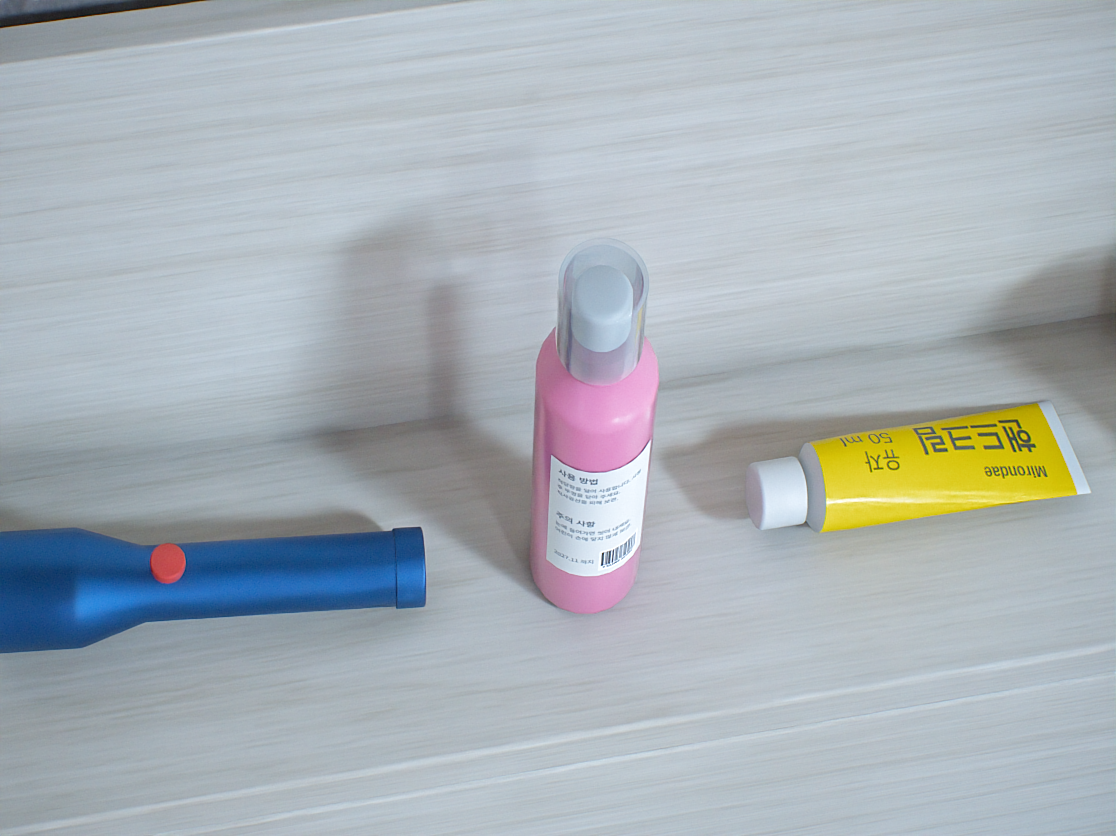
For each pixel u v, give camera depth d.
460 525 0.787
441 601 0.775
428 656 0.766
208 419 0.783
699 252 0.760
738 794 0.809
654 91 0.695
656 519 0.790
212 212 0.702
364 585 0.756
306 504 0.790
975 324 0.821
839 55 0.697
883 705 0.775
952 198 0.761
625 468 0.708
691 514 0.791
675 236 0.751
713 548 0.786
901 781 0.825
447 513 0.789
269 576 0.752
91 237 0.701
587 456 0.699
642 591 0.778
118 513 0.787
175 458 0.797
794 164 0.733
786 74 0.699
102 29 0.645
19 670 0.761
